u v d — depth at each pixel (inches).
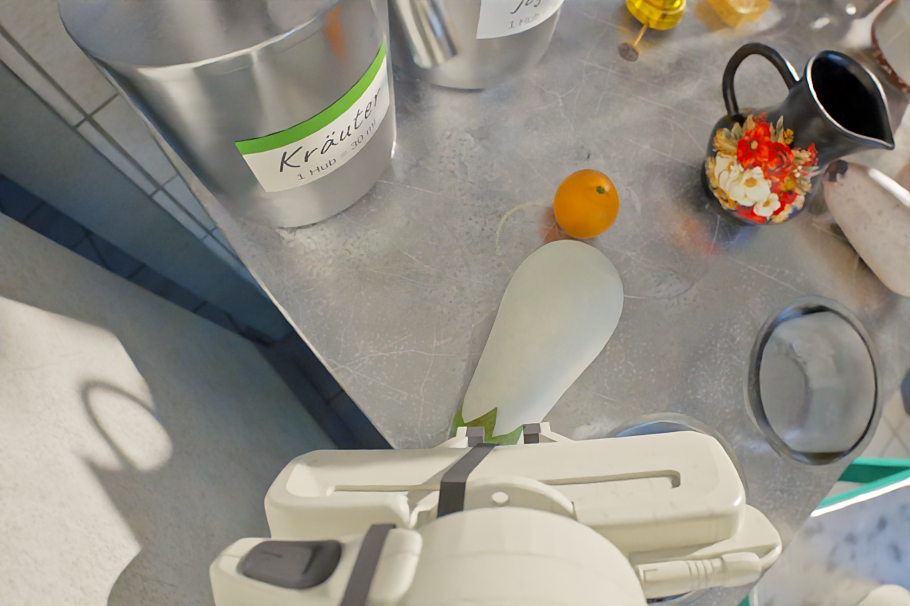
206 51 7.60
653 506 6.90
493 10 13.10
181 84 8.18
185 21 7.65
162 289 50.00
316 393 47.20
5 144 13.07
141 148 18.38
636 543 6.70
